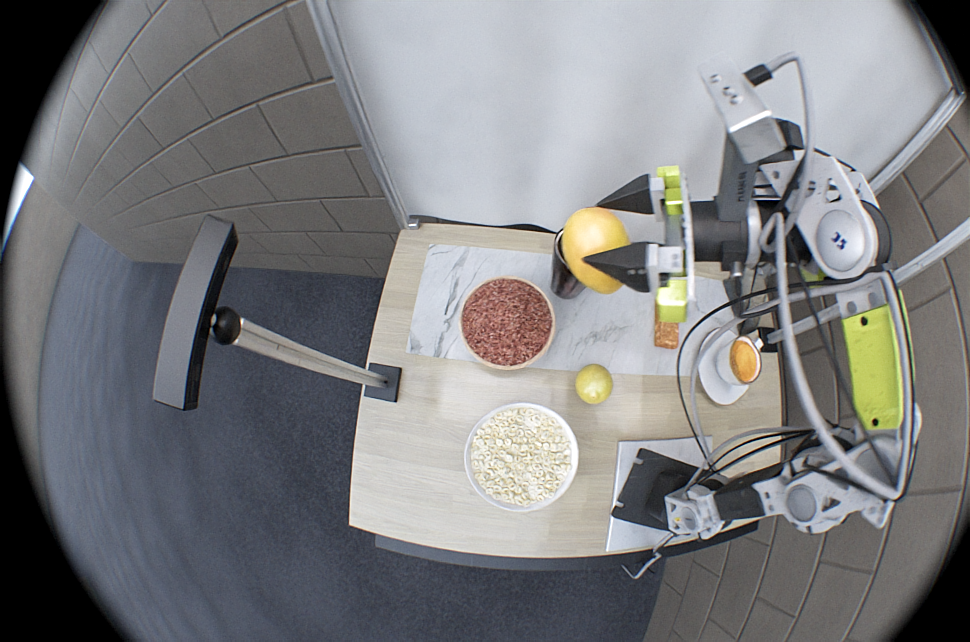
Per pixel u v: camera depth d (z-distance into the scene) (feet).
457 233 1.841
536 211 1.749
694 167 1.170
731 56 0.581
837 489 0.266
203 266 0.366
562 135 1.169
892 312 0.190
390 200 1.554
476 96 0.991
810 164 0.280
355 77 0.834
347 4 0.551
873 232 0.226
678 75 0.758
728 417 1.454
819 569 0.700
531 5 0.613
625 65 0.763
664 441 1.379
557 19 0.661
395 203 1.576
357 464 1.327
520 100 1.012
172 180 1.811
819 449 0.382
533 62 0.841
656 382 1.539
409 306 1.659
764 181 0.476
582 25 0.663
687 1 0.457
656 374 1.549
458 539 1.213
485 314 1.370
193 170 1.787
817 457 0.373
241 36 0.747
